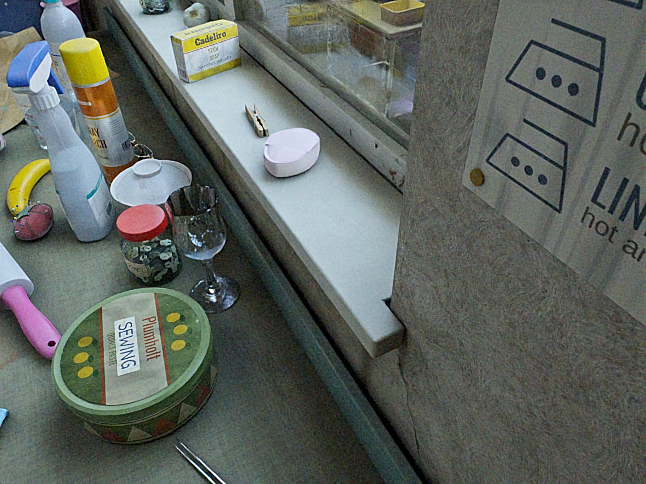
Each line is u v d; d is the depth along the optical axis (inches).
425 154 11.13
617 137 6.86
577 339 8.85
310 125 24.00
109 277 27.54
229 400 21.83
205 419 21.18
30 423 21.16
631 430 8.43
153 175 28.50
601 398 8.81
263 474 19.43
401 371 16.40
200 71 27.70
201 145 34.73
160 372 19.94
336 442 20.34
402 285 14.27
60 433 20.81
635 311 7.53
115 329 21.56
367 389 20.11
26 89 23.17
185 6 37.91
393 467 17.44
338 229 18.24
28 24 69.11
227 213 29.40
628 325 7.78
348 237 17.91
